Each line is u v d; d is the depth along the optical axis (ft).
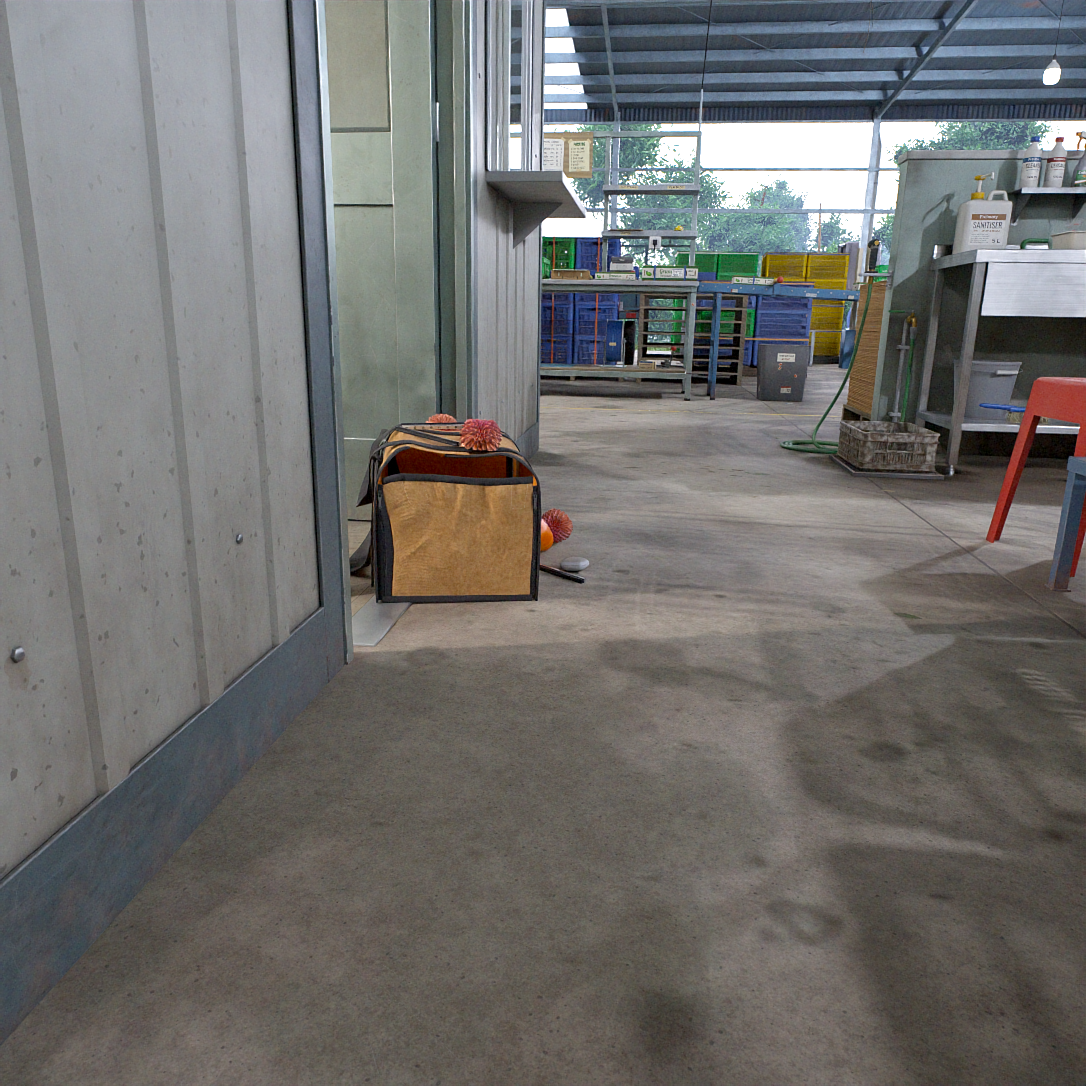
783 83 41.019
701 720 4.100
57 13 2.269
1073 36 34.895
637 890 2.865
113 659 2.611
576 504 8.870
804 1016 2.356
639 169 45.553
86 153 2.410
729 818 3.292
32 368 2.241
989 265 10.516
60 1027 2.273
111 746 2.622
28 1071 2.140
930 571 6.677
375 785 3.477
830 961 2.561
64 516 2.379
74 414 2.379
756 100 42.306
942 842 3.164
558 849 3.079
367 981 2.450
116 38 2.517
